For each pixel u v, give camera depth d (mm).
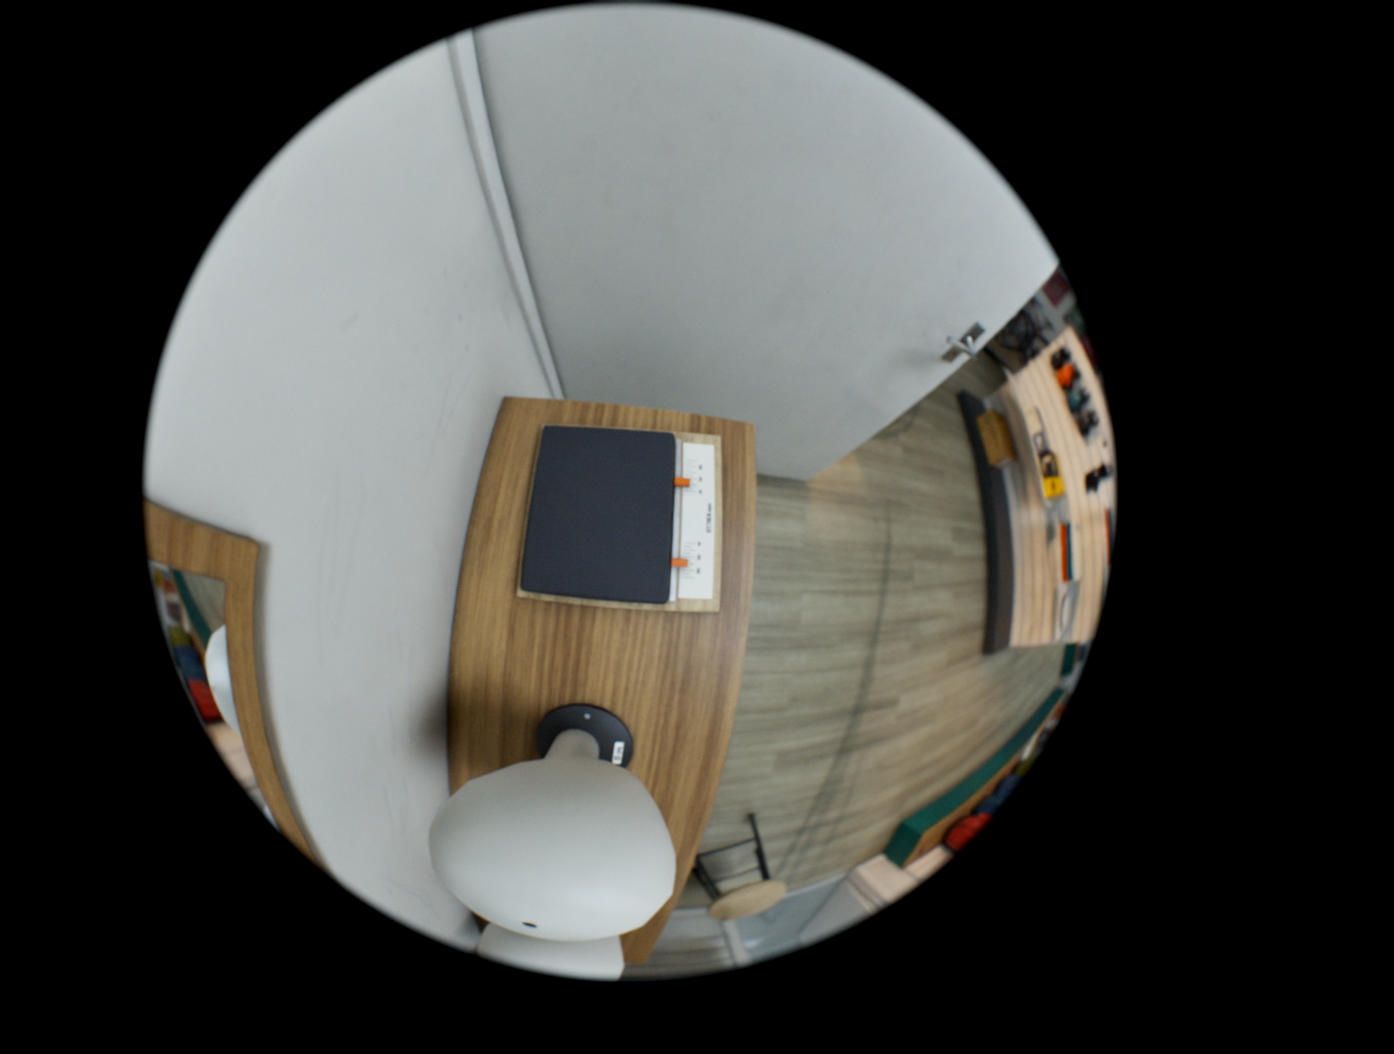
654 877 105
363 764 179
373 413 247
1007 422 1197
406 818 204
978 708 887
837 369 644
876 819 752
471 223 303
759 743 1016
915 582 1203
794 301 498
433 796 289
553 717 388
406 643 316
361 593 243
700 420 538
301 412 156
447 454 404
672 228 405
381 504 277
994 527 1178
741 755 1002
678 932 429
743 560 470
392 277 214
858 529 1290
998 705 840
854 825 768
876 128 118
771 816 874
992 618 1028
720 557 460
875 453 1409
